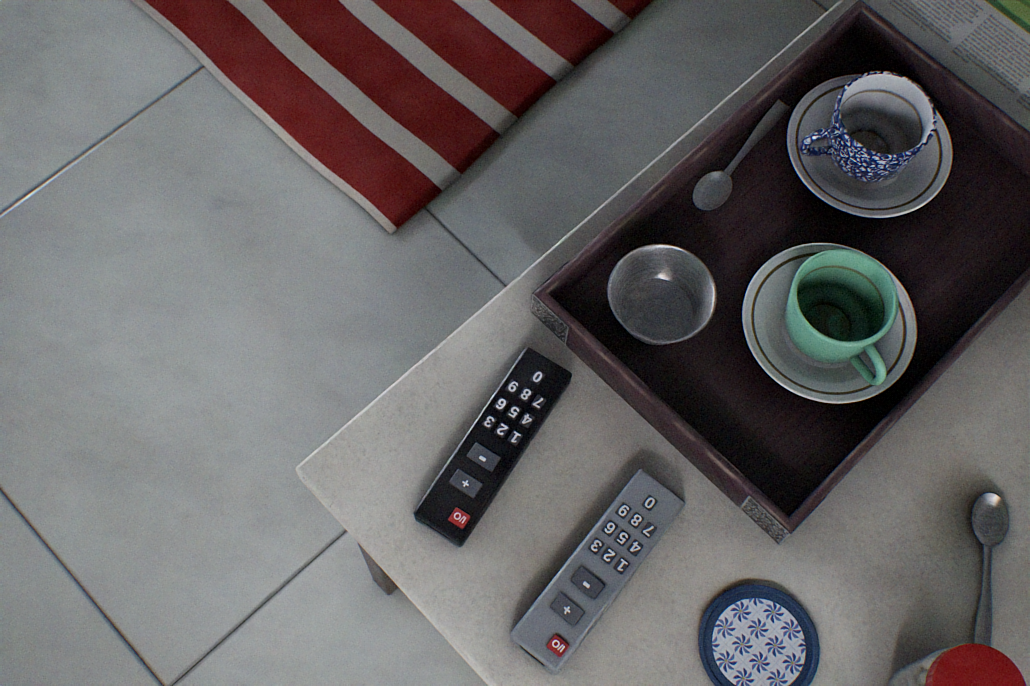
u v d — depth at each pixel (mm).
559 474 1049
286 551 1465
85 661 1415
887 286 1037
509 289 1110
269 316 1573
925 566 1026
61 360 1546
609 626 1004
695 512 1039
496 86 1695
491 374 1081
